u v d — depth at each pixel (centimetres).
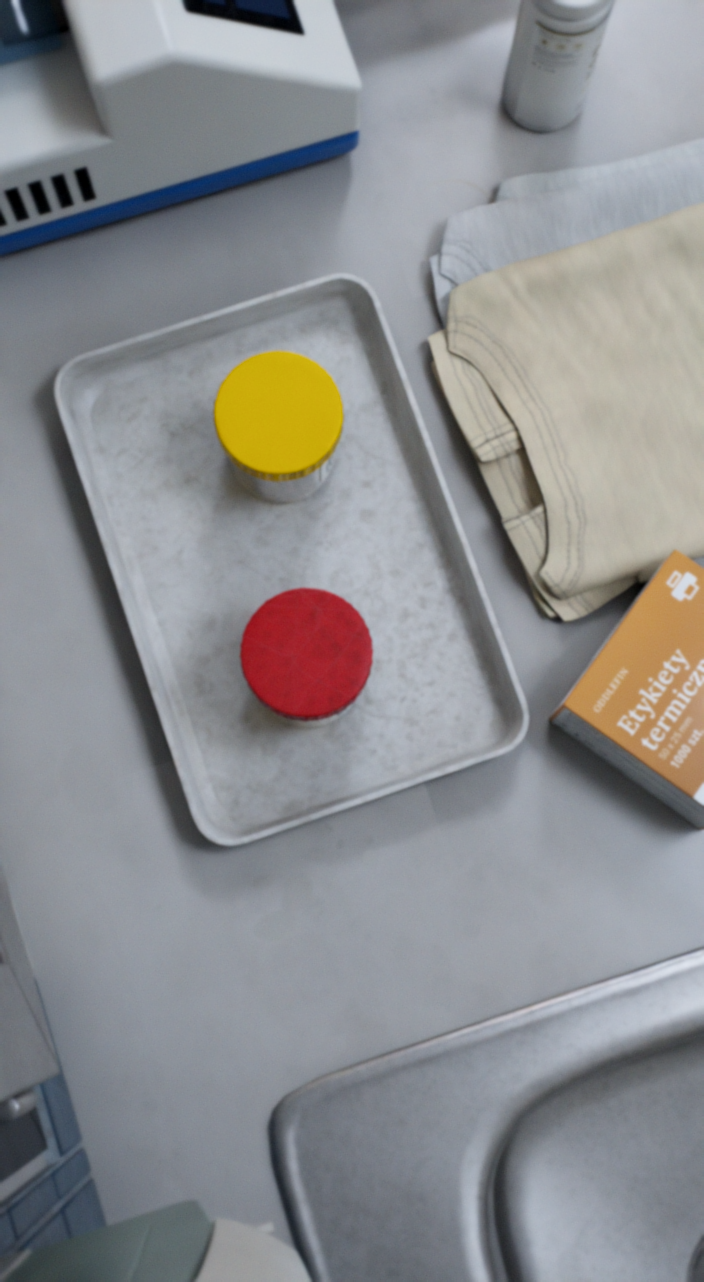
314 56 82.0
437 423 88.6
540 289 87.3
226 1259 43.7
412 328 89.5
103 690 85.8
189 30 76.5
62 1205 72.8
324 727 85.6
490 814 85.1
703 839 85.0
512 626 86.8
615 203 88.2
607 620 86.9
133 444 88.0
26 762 85.1
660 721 80.4
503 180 90.3
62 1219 71.2
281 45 80.6
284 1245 49.9
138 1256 47.8
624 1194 95.4
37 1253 56.7
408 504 87.7
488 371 87.7
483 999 83.5
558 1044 82.9
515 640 86.7
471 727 85.7
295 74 80.7
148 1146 81.9
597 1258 94.6
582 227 88.5
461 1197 81.6
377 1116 82.2
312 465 80.9
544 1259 94.3
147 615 86.2
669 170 88.1
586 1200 95.1
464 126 91.6
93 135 80.5
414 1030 83.1
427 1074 82.6
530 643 86.7
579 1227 94.8
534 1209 94.7
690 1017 83.3
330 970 83.6
